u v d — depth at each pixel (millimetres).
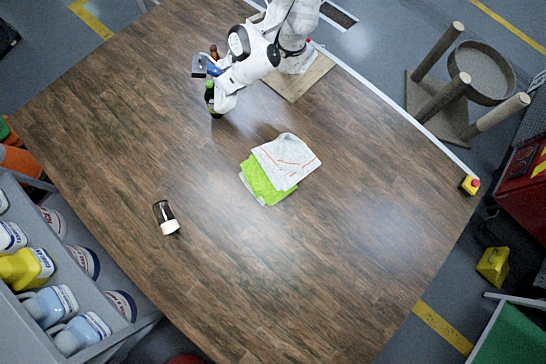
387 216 1078
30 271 932
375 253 1034
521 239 1828
